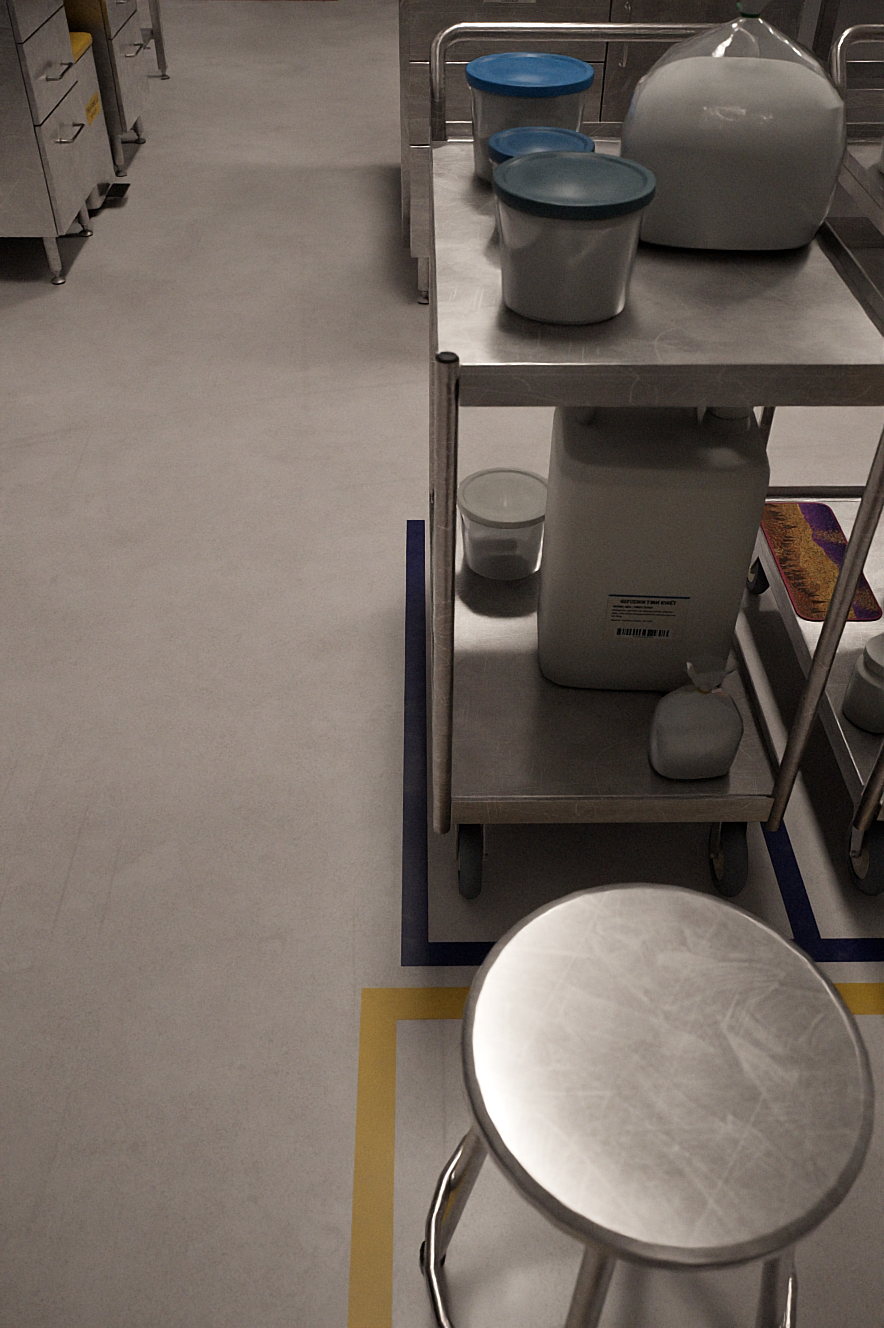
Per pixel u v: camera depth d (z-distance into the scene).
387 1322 1.260
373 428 2.745
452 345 1.183
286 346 3.073
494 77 1.482
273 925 1.657
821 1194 0.761
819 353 1.176
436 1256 1.097
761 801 1.554
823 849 1.772
